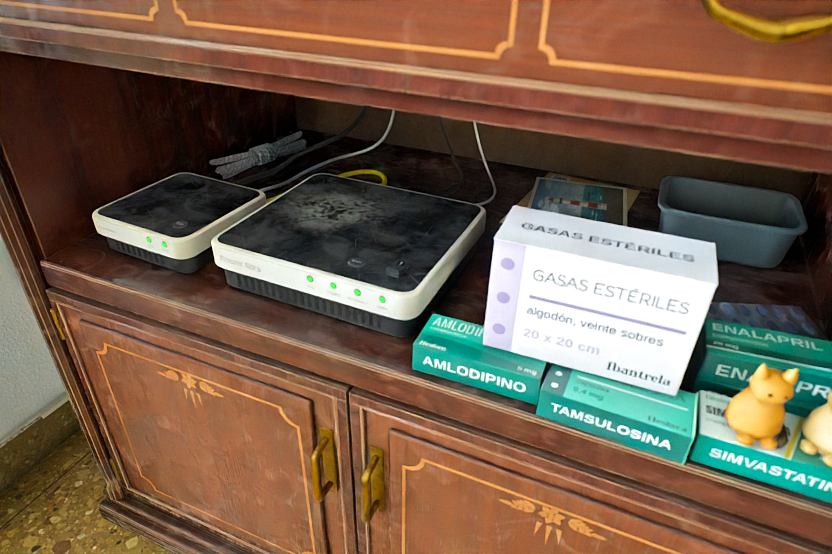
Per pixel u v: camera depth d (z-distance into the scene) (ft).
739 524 1.141
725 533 1.160
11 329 2.564
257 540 2.025
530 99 0.899
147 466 2.096
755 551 1.162
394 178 2.318
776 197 1.890
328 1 0.964
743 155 0.853
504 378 1.270
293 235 1.596
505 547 1.468
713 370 1.213
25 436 2.710
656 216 2.061
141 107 1.969
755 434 1.082
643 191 2.241
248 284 1.596
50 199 1.746
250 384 1.578
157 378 1.765
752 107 0.784
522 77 0.895
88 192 1.858
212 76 1.179
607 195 2.189
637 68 0.823
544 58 0.868
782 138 0.787
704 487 1.144
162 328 1.638
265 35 1.044
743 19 0.697
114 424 2.069
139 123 1.976
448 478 1.427
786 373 1.037
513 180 2.316
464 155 2.538
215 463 1.878
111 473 2.253
